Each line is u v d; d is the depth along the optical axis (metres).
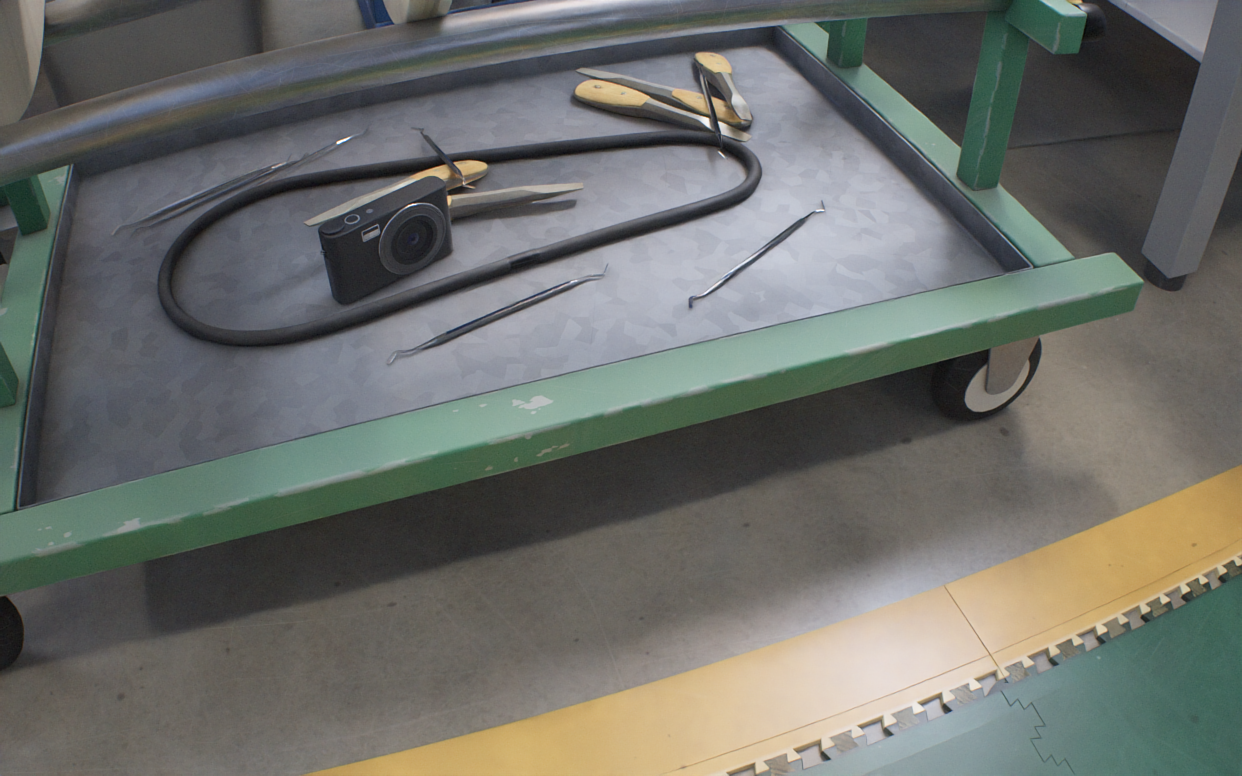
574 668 0.646
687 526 0.727
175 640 0.653
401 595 0.685
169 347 0.669
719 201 0.766
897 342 0.629
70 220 0.781
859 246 0.742
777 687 0.631
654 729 0.611
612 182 0.801
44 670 0.629
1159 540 0.704
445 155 0.797
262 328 0.681
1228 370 0.844
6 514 0.528
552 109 0.889
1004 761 0.583
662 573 0.699
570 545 0.716
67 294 0.717
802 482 0.755
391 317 0.686
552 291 0.697
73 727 0.599
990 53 0.677
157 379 0.646
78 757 0.583
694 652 0.654
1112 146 1.130
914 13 0.621
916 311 0.649
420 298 0.691
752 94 0.910
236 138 0.873
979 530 0.720
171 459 0.595
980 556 0.703
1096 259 0.695
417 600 0.682
